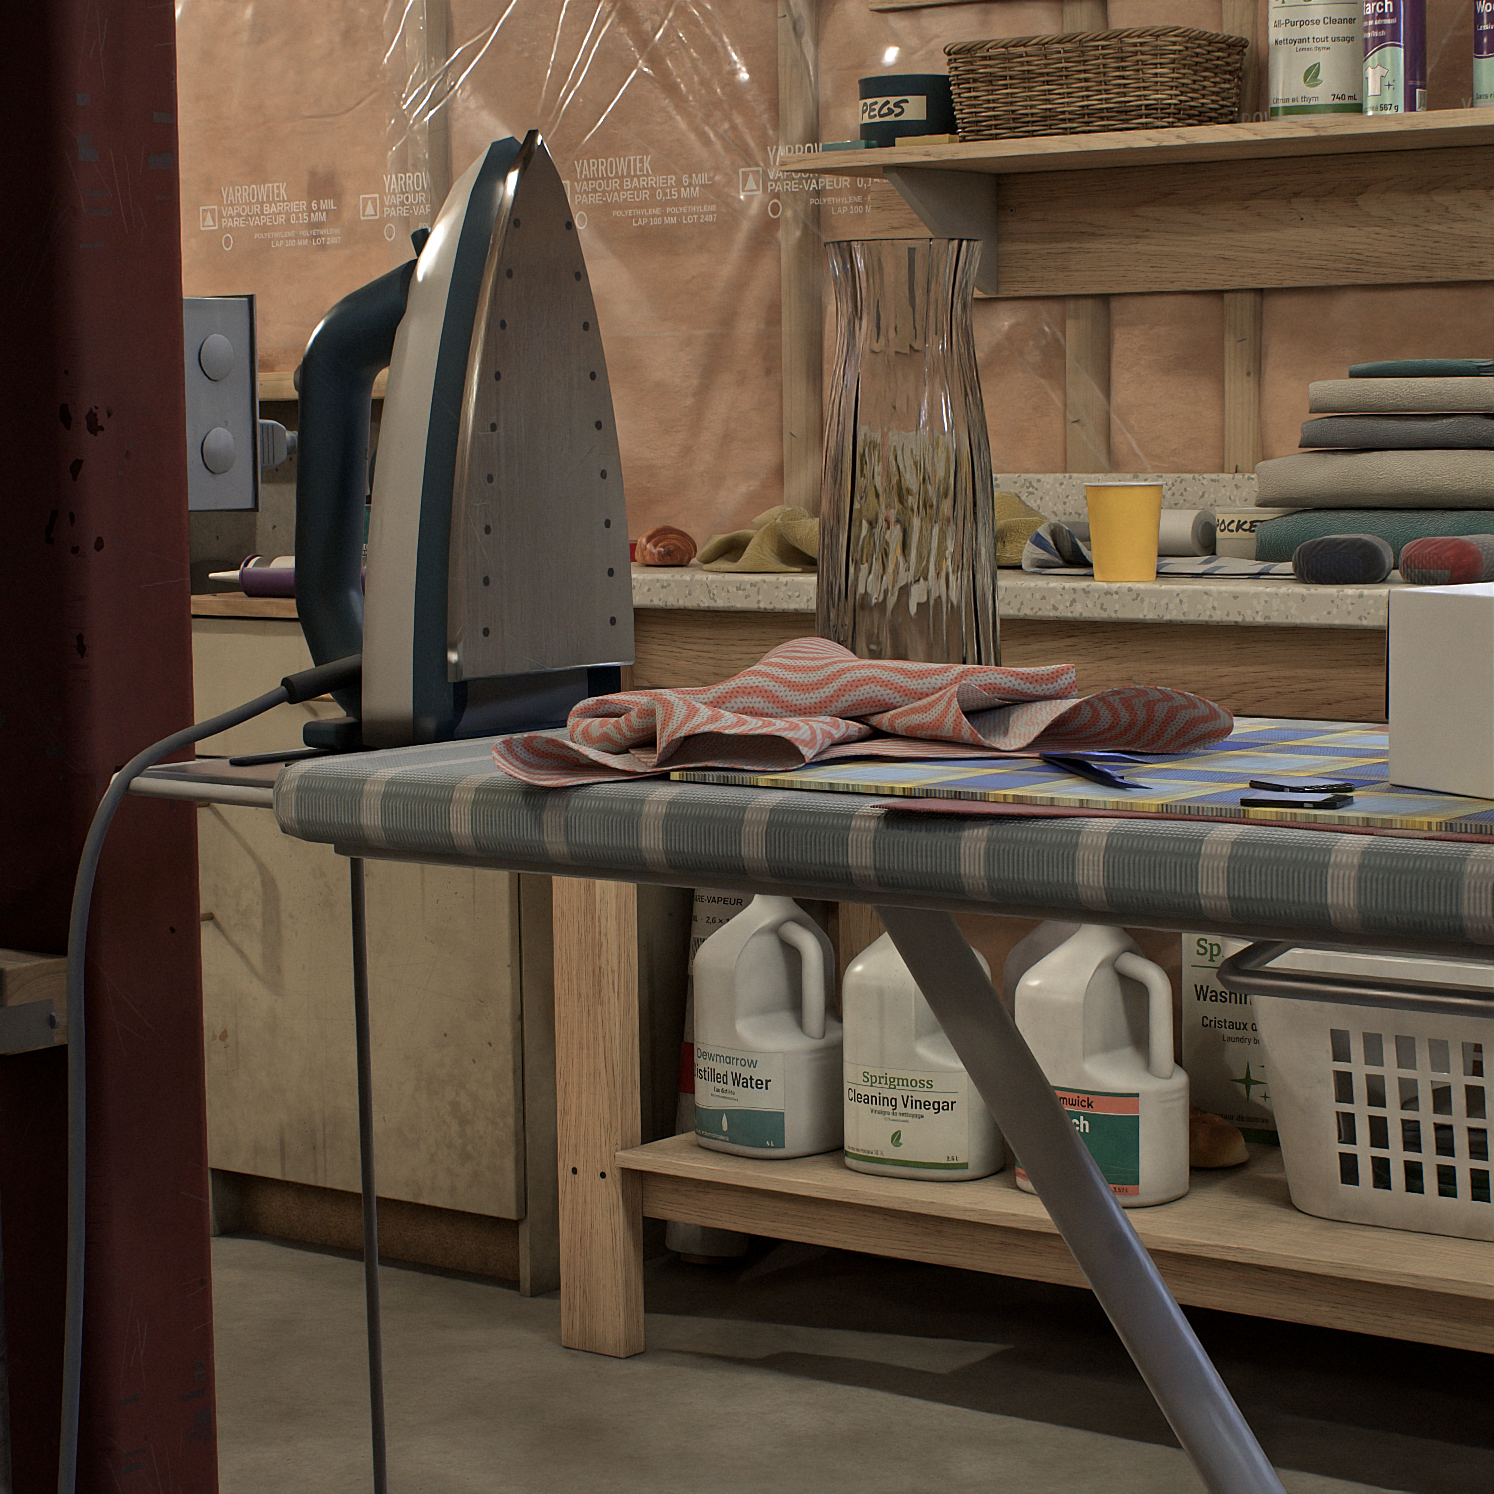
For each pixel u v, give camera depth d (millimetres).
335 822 1317
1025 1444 3424
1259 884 1077
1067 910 1142
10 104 1568
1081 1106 3433
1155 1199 3428
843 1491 3282
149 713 1607
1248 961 1121
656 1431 3486
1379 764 1244
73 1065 1449
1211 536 3810
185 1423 1645
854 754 1271
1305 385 3798
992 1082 1311
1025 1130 1304
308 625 1554
